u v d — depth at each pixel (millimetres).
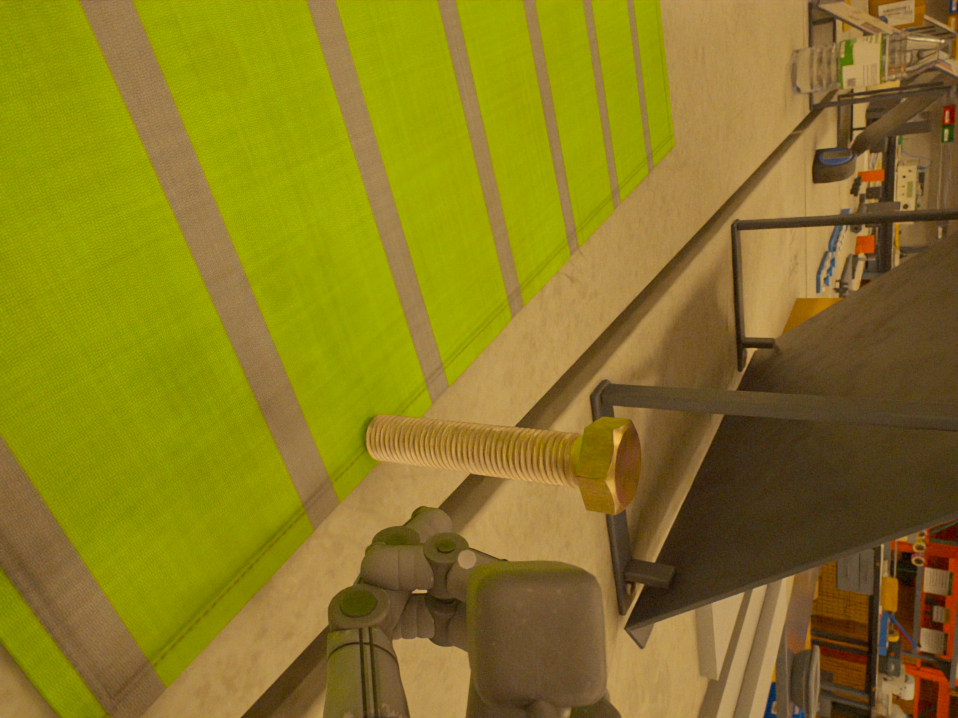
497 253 311
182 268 177
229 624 198
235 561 195
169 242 174
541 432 209
